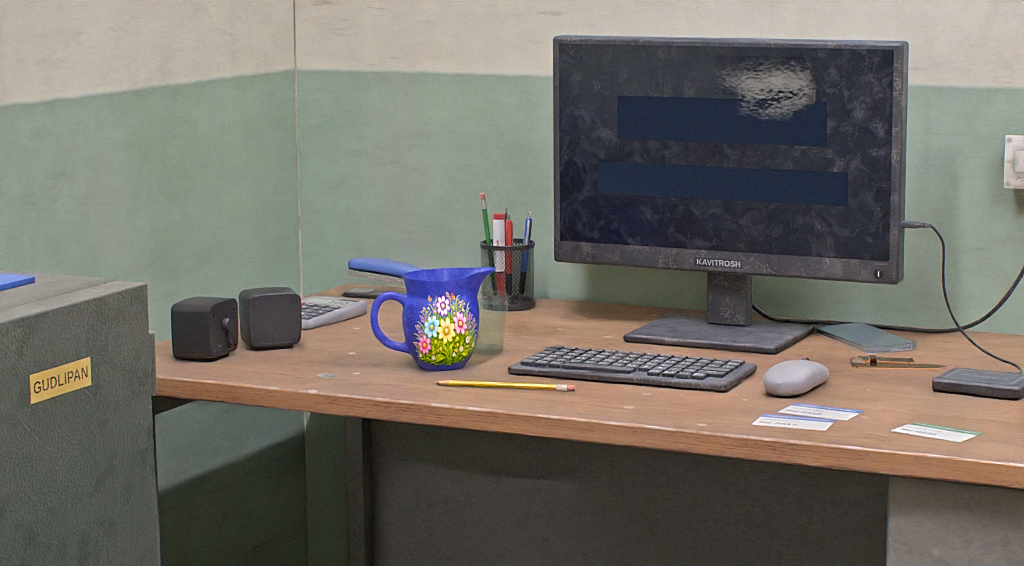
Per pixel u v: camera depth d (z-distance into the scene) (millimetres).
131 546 2318
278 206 3340
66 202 2851
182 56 3074
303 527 3475
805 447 2307
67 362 2194
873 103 2734
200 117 3126
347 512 3444
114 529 2288
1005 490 2244
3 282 2267
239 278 3251
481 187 3243
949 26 2889
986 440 2305
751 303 2907
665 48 2848
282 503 3410
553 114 2939
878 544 2986
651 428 2386
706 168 2849
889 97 2724
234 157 3216
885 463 2270
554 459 3191
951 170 2919
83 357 2218
